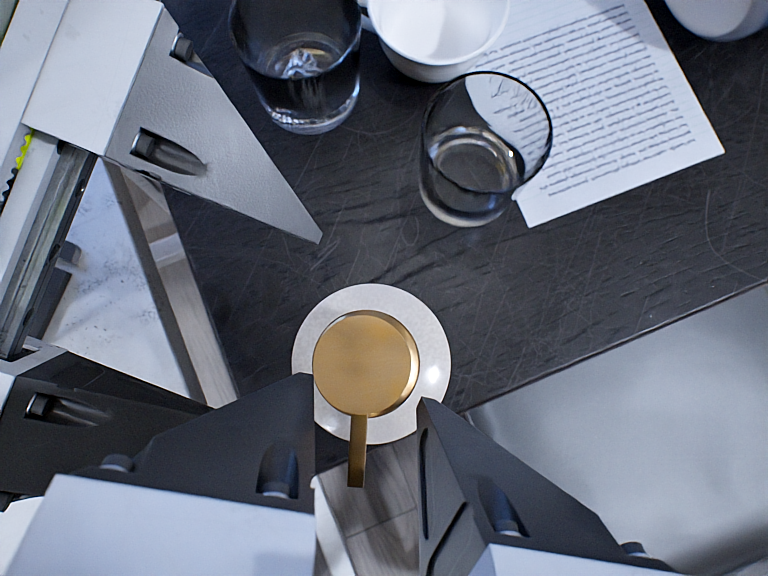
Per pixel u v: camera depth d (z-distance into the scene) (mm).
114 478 98
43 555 83
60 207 166
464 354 433
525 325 438
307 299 440
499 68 476
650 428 708
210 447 115
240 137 169
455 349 434
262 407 137
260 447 119
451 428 153
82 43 150
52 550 84
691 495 693
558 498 131
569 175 460
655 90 474
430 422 155
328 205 454
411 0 472
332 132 465
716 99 473
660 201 457
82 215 514
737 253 450
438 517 134
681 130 468
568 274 445
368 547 1112
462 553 116
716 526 686
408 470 1139
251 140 171
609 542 119
